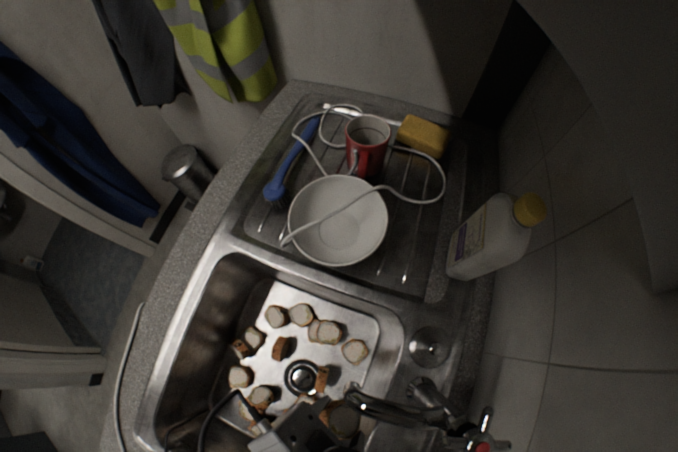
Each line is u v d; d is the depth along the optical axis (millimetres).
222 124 950
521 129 396
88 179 717
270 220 410
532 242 283
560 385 138
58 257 1126
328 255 356
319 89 586
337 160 476
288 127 512
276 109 547
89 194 722
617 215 145
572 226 209
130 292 1097
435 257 378
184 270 353
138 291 1107
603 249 154
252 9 402
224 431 316
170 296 329
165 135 1137
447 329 319
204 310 345
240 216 406
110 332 947
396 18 394
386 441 237
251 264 429
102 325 957
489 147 502
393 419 160
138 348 275
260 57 509
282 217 413
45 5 260
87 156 645
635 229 121
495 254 230
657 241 53
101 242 1238
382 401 175
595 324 133
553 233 242
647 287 94
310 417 168
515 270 304
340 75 567
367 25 427
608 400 83
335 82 592
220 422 338
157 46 561
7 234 742
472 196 433
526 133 373
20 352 341
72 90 528
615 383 86
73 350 670
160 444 196
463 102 512
